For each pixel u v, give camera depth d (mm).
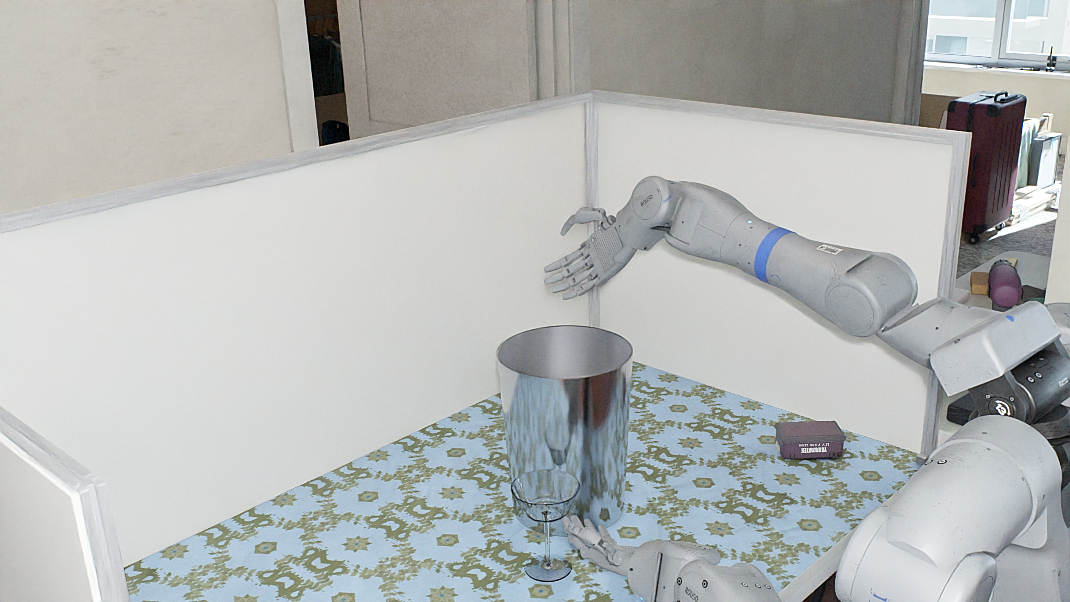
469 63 3227
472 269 2167
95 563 764
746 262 1496
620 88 3185
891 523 886
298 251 1845
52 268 1538
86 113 2076
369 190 1929
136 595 1658
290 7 2325
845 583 893
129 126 2143
